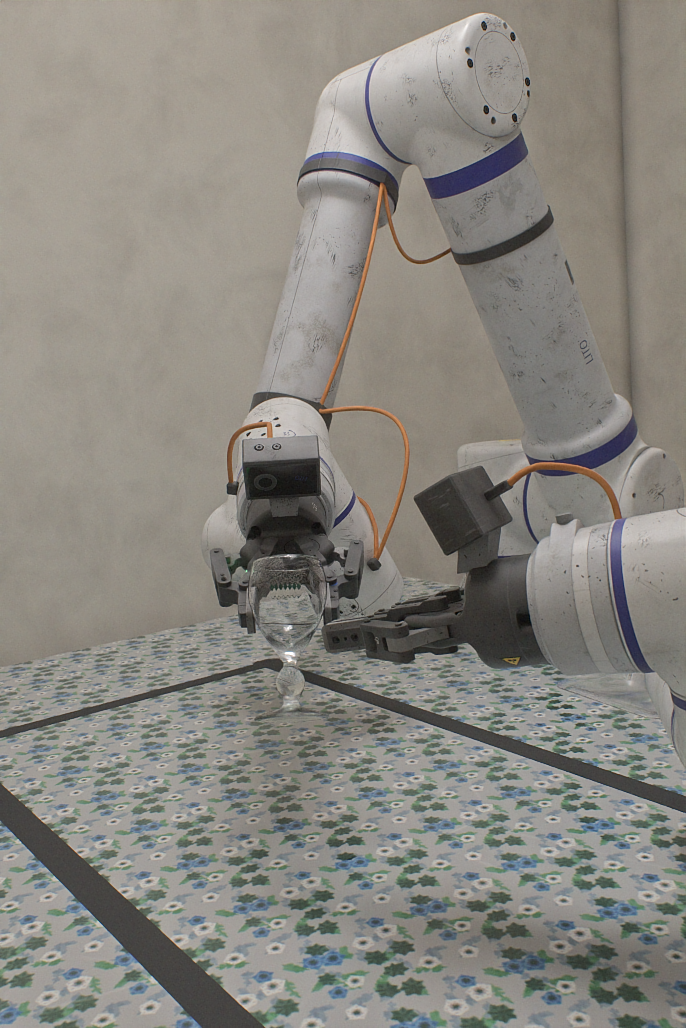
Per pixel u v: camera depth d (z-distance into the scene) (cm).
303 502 88.7
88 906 76.9
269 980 65.4
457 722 111.6
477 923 70.2
